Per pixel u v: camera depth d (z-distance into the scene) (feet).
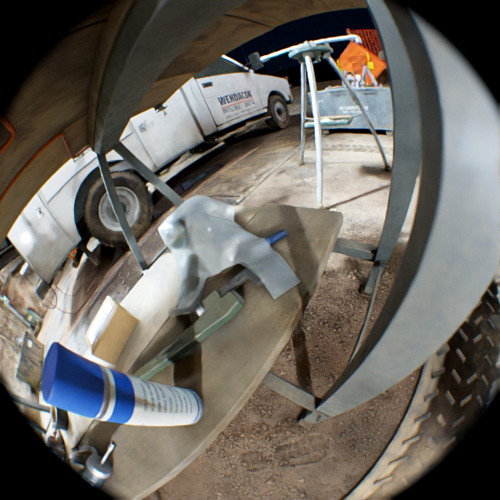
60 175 2.663
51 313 5.165
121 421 0.271
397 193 0.532
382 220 2.445
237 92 6.855
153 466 0.338
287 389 0.711
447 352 0.825
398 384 0.964
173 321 1.111
